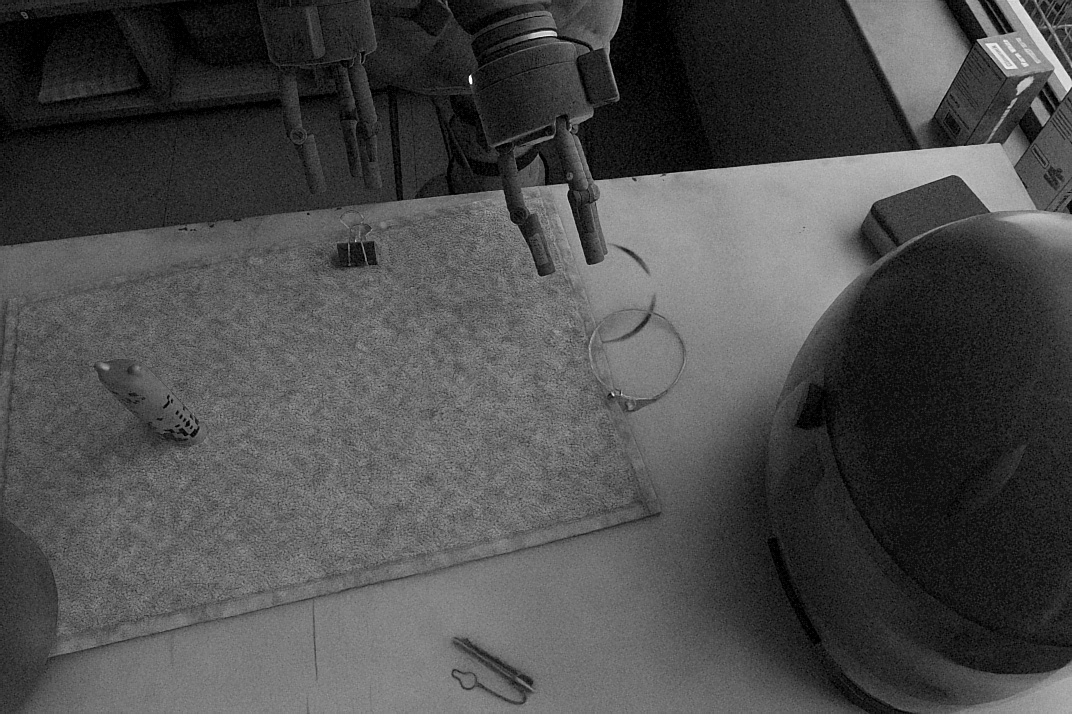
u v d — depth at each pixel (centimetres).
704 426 60.3
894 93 93.6
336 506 56.8
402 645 52.6
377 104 200.2
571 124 57.9
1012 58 80.3
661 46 210.3
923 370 38.1
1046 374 35.0
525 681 51.5
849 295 46.8
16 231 181.4
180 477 57.9
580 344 63.3
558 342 63.4
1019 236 40.0
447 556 55.1
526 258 67.4
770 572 54.8
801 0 121.8
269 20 53.6
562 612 53.6
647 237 69.0
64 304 65.5
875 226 67.1
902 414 38.4
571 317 64.5
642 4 218.8
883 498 38.9
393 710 50.6
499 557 55.5
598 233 61.8
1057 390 34.6
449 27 86.9
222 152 192.7
